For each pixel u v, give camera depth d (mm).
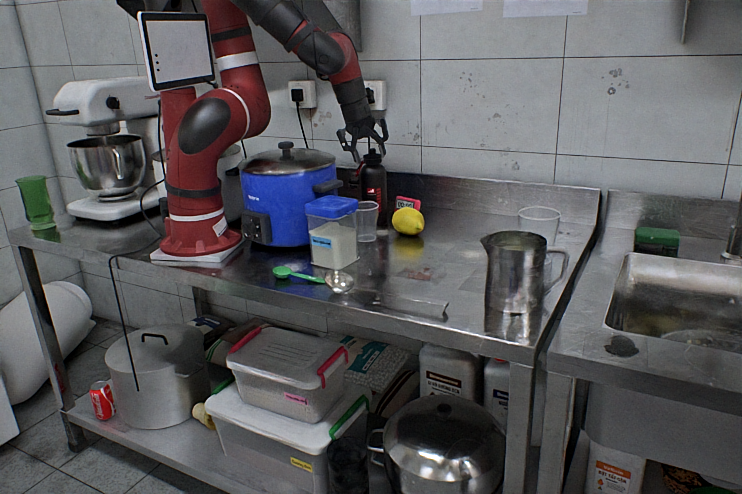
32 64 2491
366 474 1393
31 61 2487
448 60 1587
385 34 1651
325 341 1611
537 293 1069
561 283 1088
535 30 1451
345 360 1557
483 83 1561
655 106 1378
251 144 2039
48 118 2567
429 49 1603
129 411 1791
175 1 1304
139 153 1745
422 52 1615
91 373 2434
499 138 1591
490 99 1566
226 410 1575
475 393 1726
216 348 2095
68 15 2274
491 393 1658
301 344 1602
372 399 1786
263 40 1863
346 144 1543
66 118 1643
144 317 2732
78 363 2514
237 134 1358
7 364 2115
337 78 1418
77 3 2226
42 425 2117
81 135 2493
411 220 1462
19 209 2548
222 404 1606
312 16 1746
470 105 1600
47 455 1961
